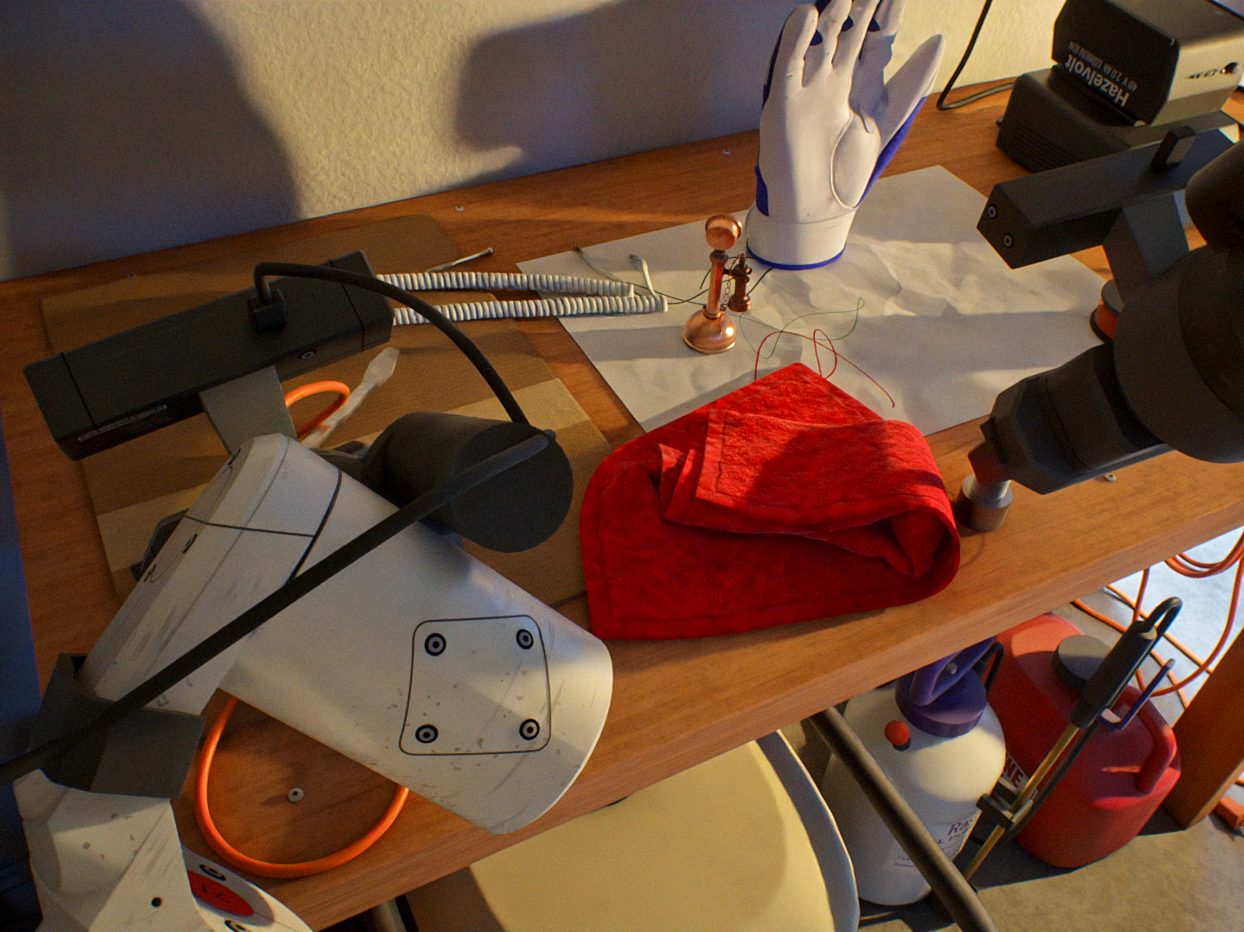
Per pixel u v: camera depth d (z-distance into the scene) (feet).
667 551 1.990
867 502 1.942
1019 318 2.636
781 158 2.536
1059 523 2.126
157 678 0.749
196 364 1.230
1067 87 3.056
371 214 2.882
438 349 2.436
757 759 2.978
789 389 2.379
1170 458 2.281
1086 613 5.649
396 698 0.889
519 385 2.352
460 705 0.908
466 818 0.995
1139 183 1.526
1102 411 1.534
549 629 0.985
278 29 2.520
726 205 2.989
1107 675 3.264
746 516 1.992
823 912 2.709
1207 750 4.502
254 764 1.671
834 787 4.229
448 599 0.916
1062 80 3.083
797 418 2.307
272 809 1.618
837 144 2.587
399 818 1.615
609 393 2.368
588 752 0.962
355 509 0.898
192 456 2.149
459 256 2.720
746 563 1.999
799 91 2.439
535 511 0.923
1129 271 1.537
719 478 2.045
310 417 2.249
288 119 2.667
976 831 4.715
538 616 0.987
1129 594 5.757
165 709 0.793
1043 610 2.091
